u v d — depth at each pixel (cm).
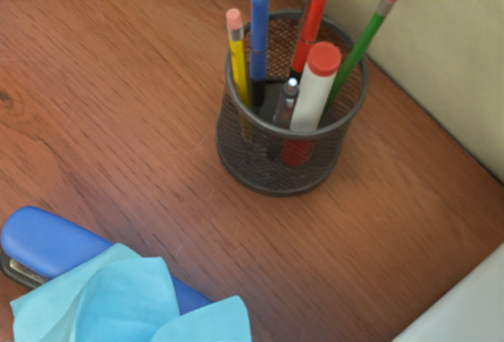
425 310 64.0
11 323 64.2
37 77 70.3
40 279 64.3
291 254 65.5
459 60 62.4
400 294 64.4
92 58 70.8
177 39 71.2
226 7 72.1
